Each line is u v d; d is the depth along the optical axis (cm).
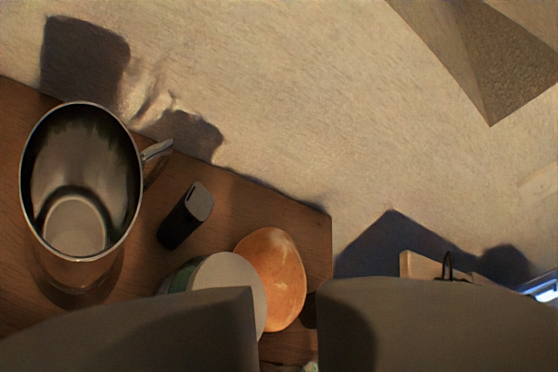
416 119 33.7
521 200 45.7
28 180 18.0
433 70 28.0
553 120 29.5
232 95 33.0
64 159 23.7
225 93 32.8
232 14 25.3
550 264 75.7
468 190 44.5
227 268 26.3
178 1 24.2
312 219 49.8
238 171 44.3
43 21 23.9
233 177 43.9
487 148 36.0
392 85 30.3
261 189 46.0
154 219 36.1
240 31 26.7
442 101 31.0
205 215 29.7
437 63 27.2
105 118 20.8
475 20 36.5
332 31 26.1
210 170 42.2
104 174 25.9
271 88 32.0
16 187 27.2
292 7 24.6
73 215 28.6
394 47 26.6
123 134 21.2
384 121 34.6
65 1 22.7
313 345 43.5
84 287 24.0
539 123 30.5
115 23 25.5
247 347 7.2
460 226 54.5
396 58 27.6
